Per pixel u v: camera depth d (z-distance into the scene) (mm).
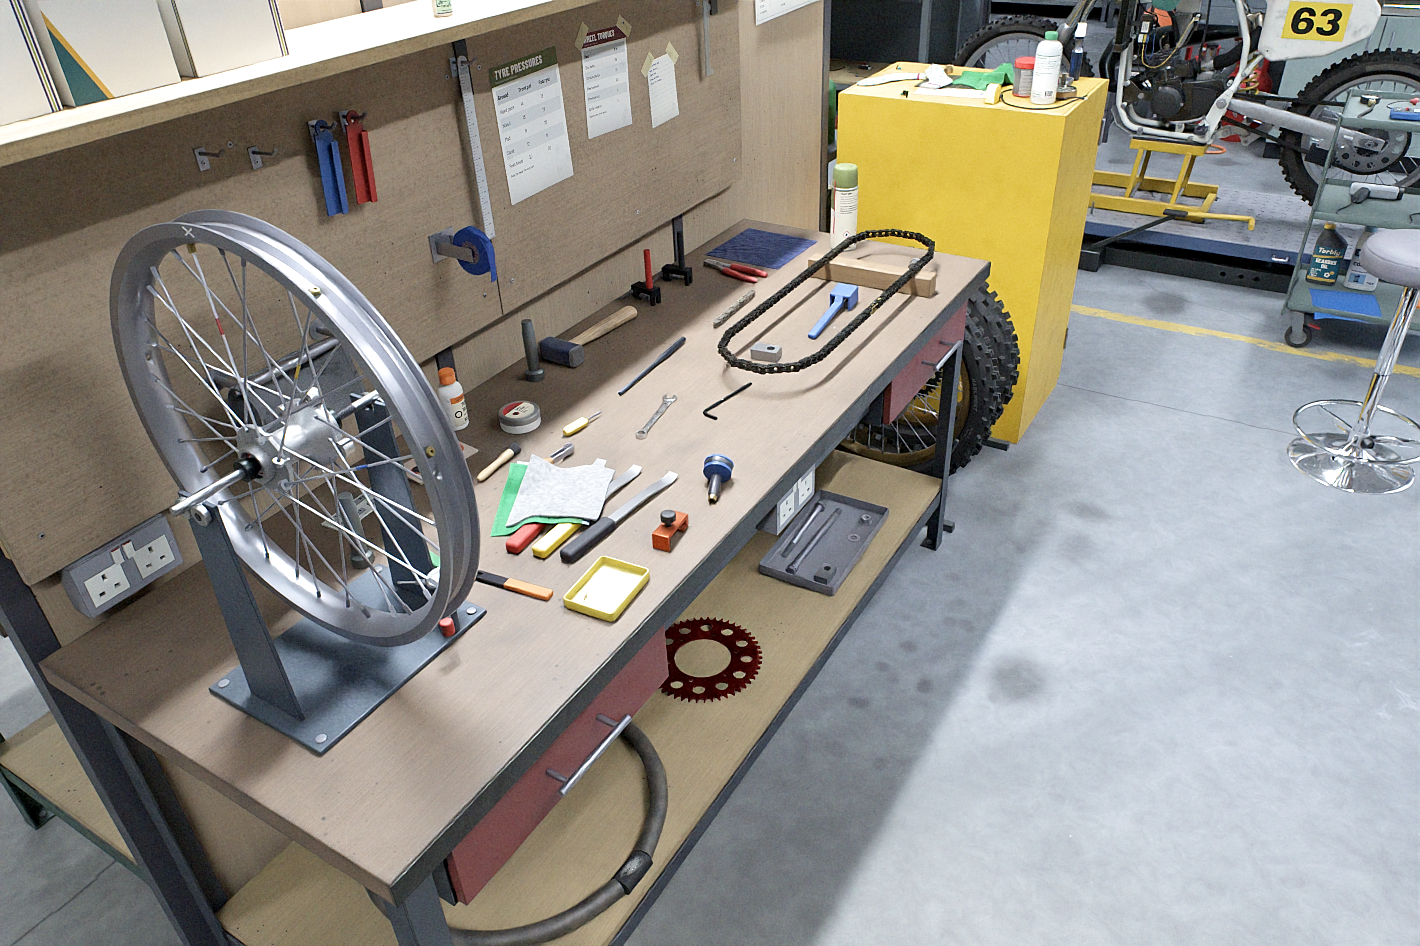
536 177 1985
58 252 1272
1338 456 3001
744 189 2772
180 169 1377
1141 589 2714
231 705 1322
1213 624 2591
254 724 1293
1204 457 3225
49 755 2091
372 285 1711
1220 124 4228
